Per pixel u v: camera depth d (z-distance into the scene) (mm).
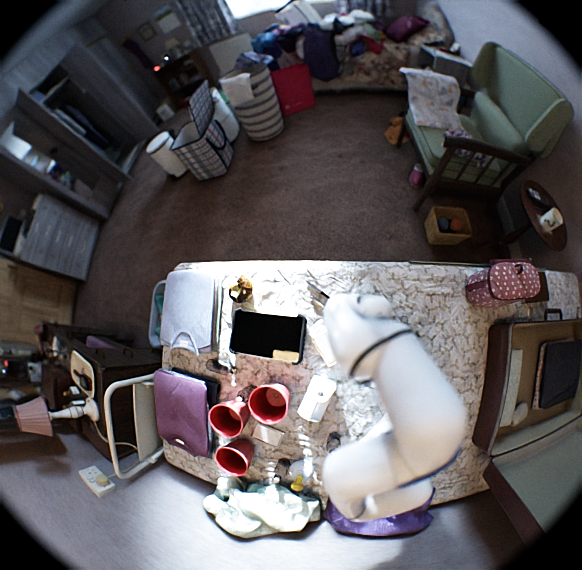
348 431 475
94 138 1542
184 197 1625
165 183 1775
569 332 289
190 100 856
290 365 562
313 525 358
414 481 135
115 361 650
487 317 447
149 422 592
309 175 1369
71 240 1561
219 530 300
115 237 1804
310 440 491
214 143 1302
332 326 290
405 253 1090
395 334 229
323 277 603
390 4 670
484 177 732
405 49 893
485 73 405
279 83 1269
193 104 904
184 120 2136
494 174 672
